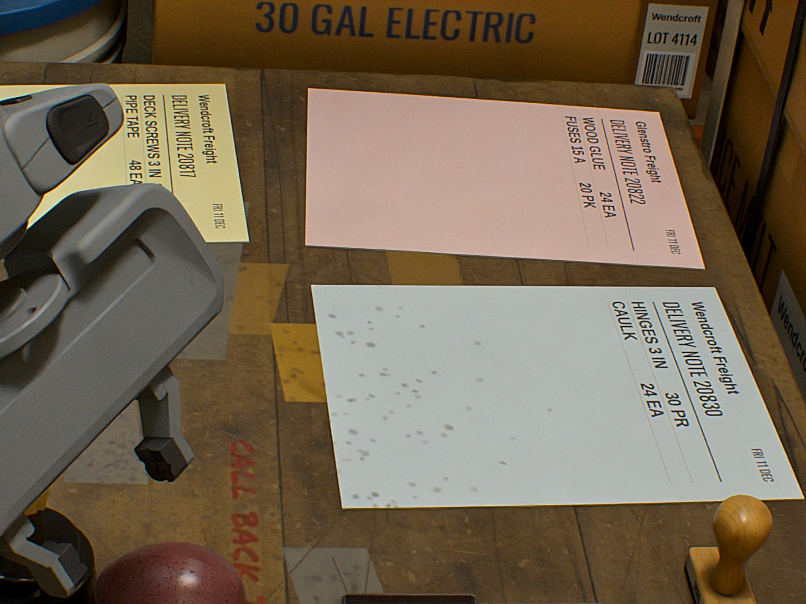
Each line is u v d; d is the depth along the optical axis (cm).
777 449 111.4
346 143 135.7
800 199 126.6
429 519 103.5
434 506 104.3
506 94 144.4
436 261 124.6
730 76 143.9
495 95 144.1
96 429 74.2
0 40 145.3
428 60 147.8
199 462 105.5
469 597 96.7
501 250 126.2
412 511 104.0
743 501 95.6
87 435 73.8
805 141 124.5
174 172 130.3
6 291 73.3
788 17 128.7
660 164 137.8
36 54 148.0
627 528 104.5
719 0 306.3
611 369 116.4
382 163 133.9
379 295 120.5
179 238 77.5
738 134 141.2
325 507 103.5
